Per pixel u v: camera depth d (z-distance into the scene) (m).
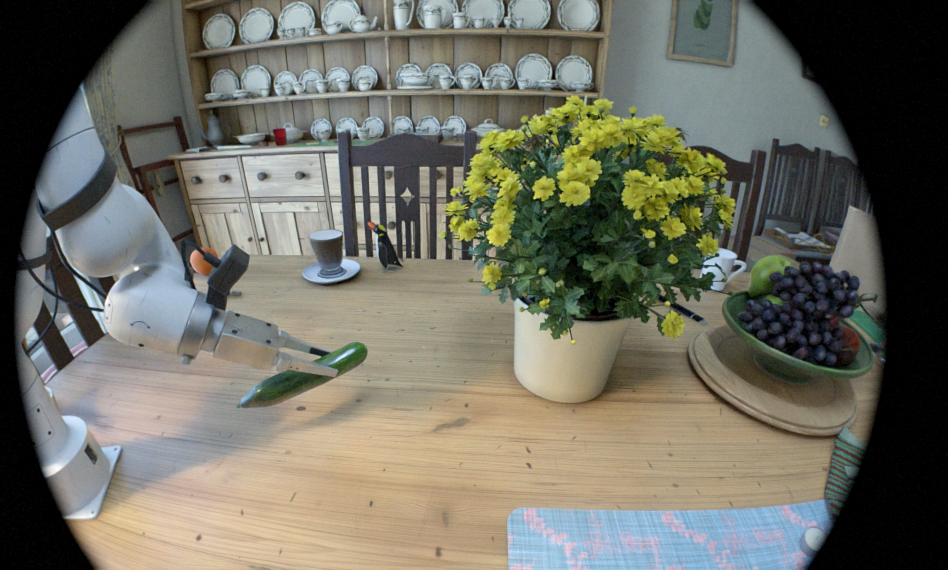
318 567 0.370
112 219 0.312
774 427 0.525
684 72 2.145
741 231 1.076
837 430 0.481
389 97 2.221
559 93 2.119
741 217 1.075
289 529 0.406
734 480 0.451
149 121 2.187
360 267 1.065
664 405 0.579
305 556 0.380
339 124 2.451
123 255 0.329
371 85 2.199
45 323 0.683
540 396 0.596
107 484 0.431
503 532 0.408
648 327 0.783
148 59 2.064
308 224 2.396
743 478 0.452
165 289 0.376
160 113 2.269
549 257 0.458
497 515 0.426
